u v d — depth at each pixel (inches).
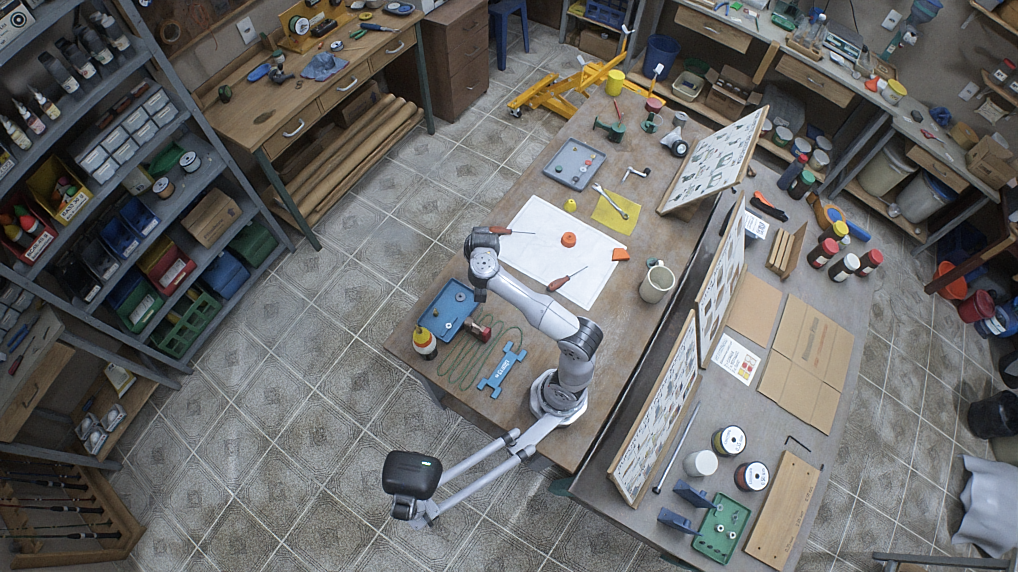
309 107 66.84
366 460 73.05
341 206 95.90
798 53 72.43
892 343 80.94
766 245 54.63
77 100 38.74
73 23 40.21
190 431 74.19
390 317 84.45
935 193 77.61
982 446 69.09
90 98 38.64
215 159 63.07
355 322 84.02
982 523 57.37
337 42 69.29
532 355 45.95
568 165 56.69
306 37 70.86
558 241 51.75
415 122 97.91
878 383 77.09
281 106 63.34
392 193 97.20
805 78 76.00
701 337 43.00
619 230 52.46
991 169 62.52
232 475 71.05
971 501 60.52
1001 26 51.96
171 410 75.80
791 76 77.82
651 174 56.44
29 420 59.71
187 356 76.23
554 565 65.63
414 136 104.85
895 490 67.22
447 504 28.49
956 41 60.82
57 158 44.64
